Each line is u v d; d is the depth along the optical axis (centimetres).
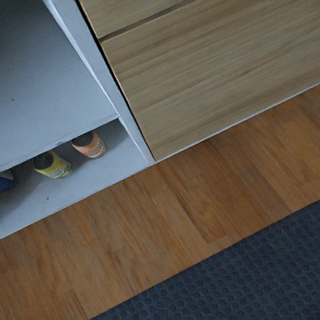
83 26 27.1
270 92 71.9
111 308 79.2
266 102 78.2
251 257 81.0
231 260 81.1
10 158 44.5
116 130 84.3
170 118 57.1
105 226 86.5
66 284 82.1
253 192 86.9
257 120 94.0
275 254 80.9
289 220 83.4
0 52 50.9
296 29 47.7
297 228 82.6
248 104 72.4
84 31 27.7
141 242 84.4
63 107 46.7
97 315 79.2
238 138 92.5
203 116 65.0
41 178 81.1
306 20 46.5
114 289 80.9
